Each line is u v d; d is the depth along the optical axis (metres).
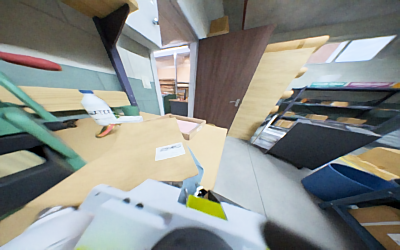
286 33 1.768
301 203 0.691
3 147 0.100
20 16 0.252
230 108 1.359
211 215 0.051
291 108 2.366
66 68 0.344
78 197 0.096
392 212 0.445
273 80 1.072
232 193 0.732
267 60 1.004
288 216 0.608
